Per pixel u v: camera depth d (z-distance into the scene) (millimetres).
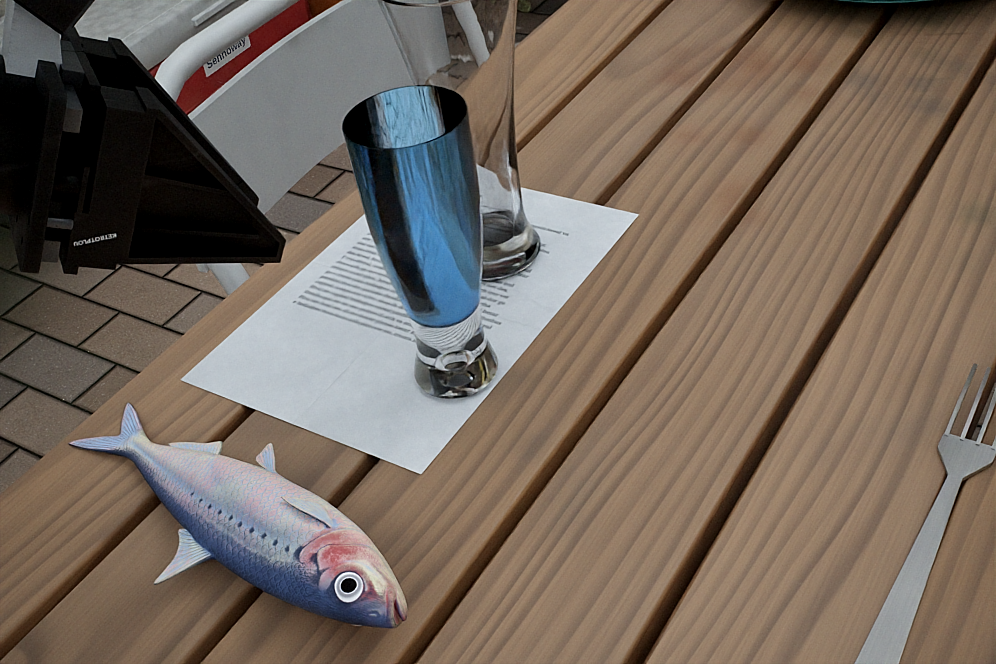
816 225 678
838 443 545
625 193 731
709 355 605
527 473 558
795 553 500
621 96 827
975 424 560
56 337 1949
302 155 1029
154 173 462
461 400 603
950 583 478
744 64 839
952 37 827
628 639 478
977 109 750
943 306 609
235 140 943
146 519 569
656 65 856
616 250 686
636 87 834
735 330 617
